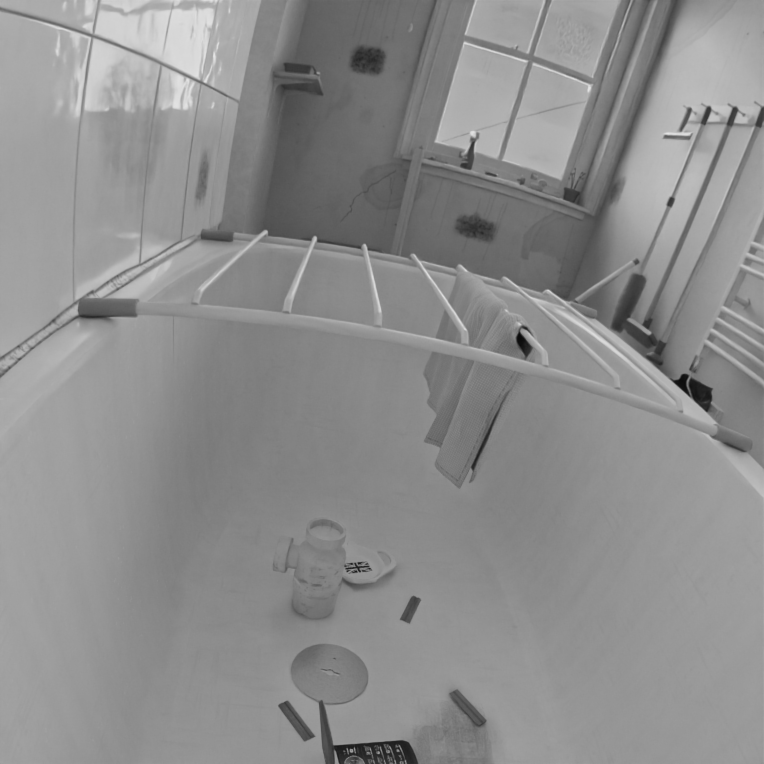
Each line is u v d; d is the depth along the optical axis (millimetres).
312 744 662
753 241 1249
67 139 261
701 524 541
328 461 1025
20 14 127
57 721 390
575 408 800
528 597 897
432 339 443
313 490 999
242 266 719
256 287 771
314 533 707
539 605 870
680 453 575
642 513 644
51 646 371
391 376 943
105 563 475
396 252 2388
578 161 2152
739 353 1401
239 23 471
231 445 925
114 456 456
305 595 748
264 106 1452
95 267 407
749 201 1302
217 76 504
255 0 476
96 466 416
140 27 255
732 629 491
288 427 983
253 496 952
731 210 1400
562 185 2287
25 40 148
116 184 378
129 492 518
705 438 535
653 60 1549
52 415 316
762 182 1214
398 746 674
